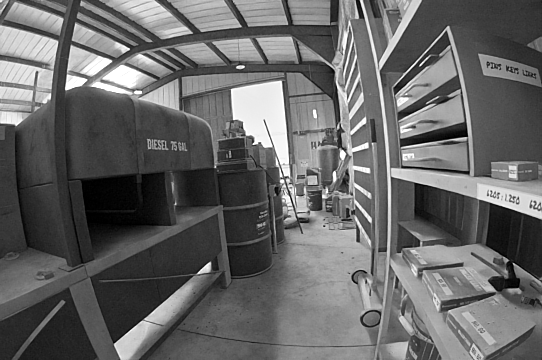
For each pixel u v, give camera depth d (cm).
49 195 64.6
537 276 41.8
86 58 623.4
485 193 23.0
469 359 23.4
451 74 30.9
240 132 228.5
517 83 23.9
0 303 29.2
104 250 77.0
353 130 209.2
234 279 181.7
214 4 479.0
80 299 56.5
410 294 52.3
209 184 168.5
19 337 31.1
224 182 177.0
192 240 128.3
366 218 181.3
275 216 256.1
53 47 478.8
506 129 26.1
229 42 701.1
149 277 90.8
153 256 95.3
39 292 43.0
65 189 58.3
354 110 190.2
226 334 113.7
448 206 127.4
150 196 115.1
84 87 66.6
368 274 146.2
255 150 201.6
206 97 935.4
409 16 37.2
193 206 173.7
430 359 49.3
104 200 124.8
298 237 277.2
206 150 152.3
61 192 56.8
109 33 558.9
